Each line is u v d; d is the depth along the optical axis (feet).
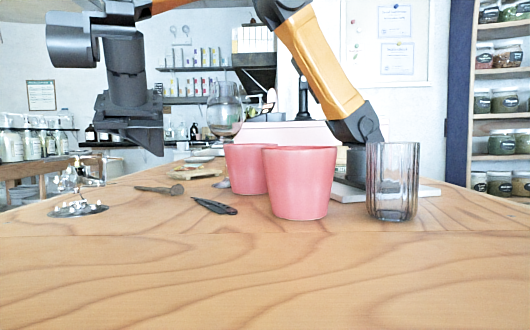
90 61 1.472
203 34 15.913
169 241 1.173
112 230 1.328
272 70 7.749
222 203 1.711
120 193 2.171
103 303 0.749
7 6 14.301
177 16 15.864
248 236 1.203
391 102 6.626
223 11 15.790
